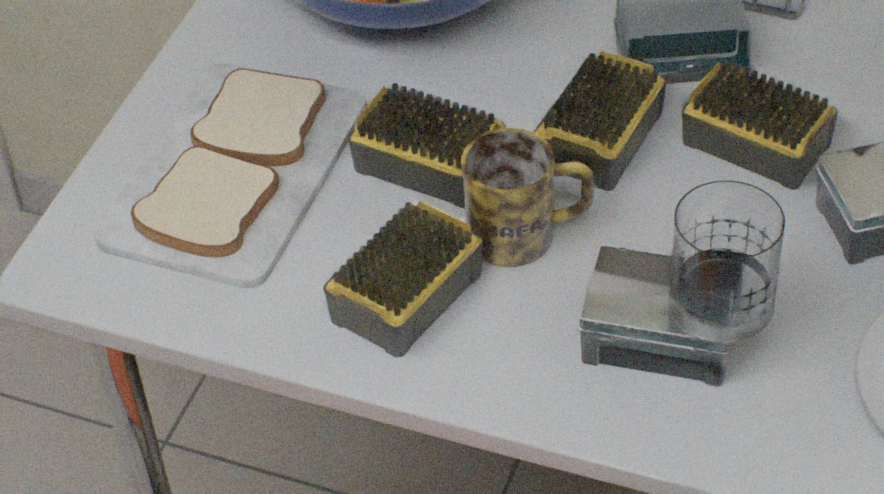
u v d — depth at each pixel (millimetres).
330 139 1711
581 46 1804
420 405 1501
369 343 1550
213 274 1601
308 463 2379
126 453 1809
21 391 2484
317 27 1843
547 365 1524
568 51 1799
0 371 2511
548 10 1845
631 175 1675
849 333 1531
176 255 1616
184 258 1613
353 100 1747
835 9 1828
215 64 1794
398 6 1710
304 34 1836
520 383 1512
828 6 1831
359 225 1647
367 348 1546
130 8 2345
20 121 2593
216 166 1674
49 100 2536
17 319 1613
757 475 1435
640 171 1678
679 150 1695
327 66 1800
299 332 1562
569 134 1638
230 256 1612
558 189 1667
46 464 2395
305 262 1618
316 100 1730
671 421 1477
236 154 1686
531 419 1485
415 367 1529
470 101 1755
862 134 1699
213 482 2364
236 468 2378
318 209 1663
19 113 2581
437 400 1503
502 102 1752
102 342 1589
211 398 2462
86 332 1587
